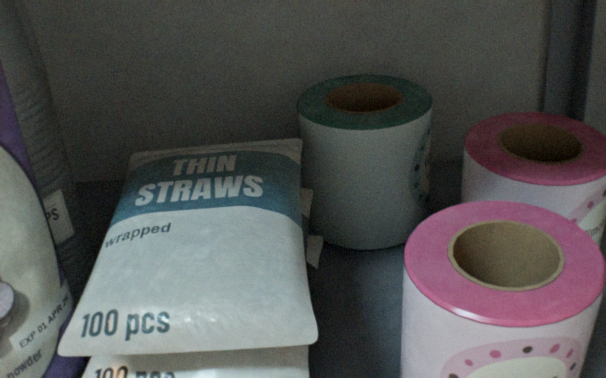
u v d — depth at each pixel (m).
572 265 0.359
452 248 0.384
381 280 0.566
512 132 0.518
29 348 0.429
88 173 0.778
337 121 0.548
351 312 0.534
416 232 0.402
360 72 0.703
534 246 0.398
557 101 0.698
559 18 0.646
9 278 0.407
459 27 0.671
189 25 0.678
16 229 0.410
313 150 0.574
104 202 0.718
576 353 0.352
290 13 0.669
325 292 0.558
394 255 0.596
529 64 0.690
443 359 0.361
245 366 0.382
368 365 0.480
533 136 0.524
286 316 0.360
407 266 0.376
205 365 0.383
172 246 0.393
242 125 0.740
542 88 0.705
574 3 0.636
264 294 0.367
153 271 0.379
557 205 0.449
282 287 0.373
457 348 0.349
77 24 0.677
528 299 0.339
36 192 0.433
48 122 0.501
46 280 0.441
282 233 0.413
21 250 0.415
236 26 0.678
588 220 0.461
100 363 0.393
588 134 0.498
